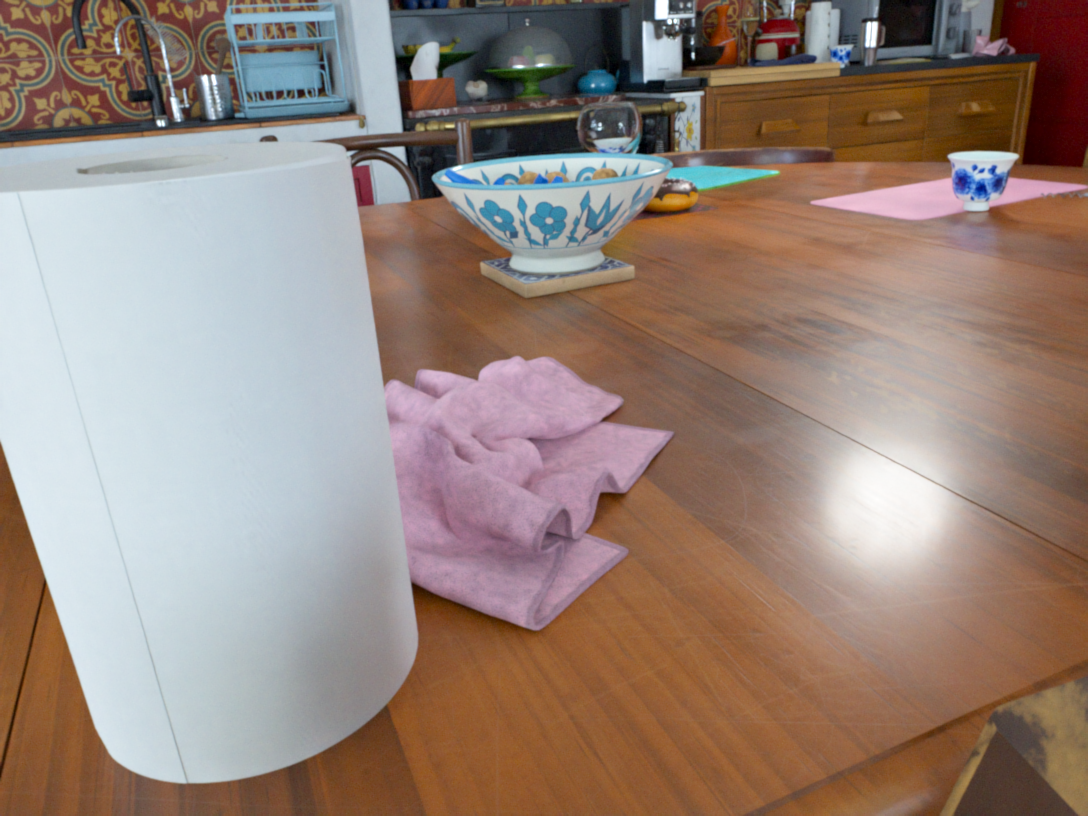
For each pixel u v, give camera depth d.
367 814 0.273
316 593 0.282
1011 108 3.274
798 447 0.505
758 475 0.474
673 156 1.810
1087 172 1.394
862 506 0.436
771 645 0.339
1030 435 0.502
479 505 0.396
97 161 0.292
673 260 0.974
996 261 0.887
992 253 0.920
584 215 0.805
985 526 0.412
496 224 0.829
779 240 1.042
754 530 0.421
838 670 0.324
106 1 2.532
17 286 0.225
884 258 0.927
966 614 0.351
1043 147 3.916
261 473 0.258
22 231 0.219
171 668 0.271
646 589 0.380
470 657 0.343
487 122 2.399
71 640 0.286
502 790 0.279
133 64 2.610
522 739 0.300
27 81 2.523
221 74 2.485
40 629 0.377
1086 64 3.655
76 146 2.112
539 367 0.627
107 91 2.608
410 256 1.077
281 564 0.270
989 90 3.204
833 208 1.221
